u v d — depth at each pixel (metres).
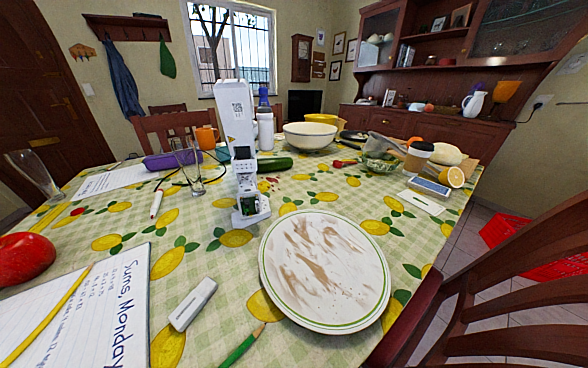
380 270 0.200
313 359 0.138
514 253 0.287
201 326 0.162
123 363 0.125
